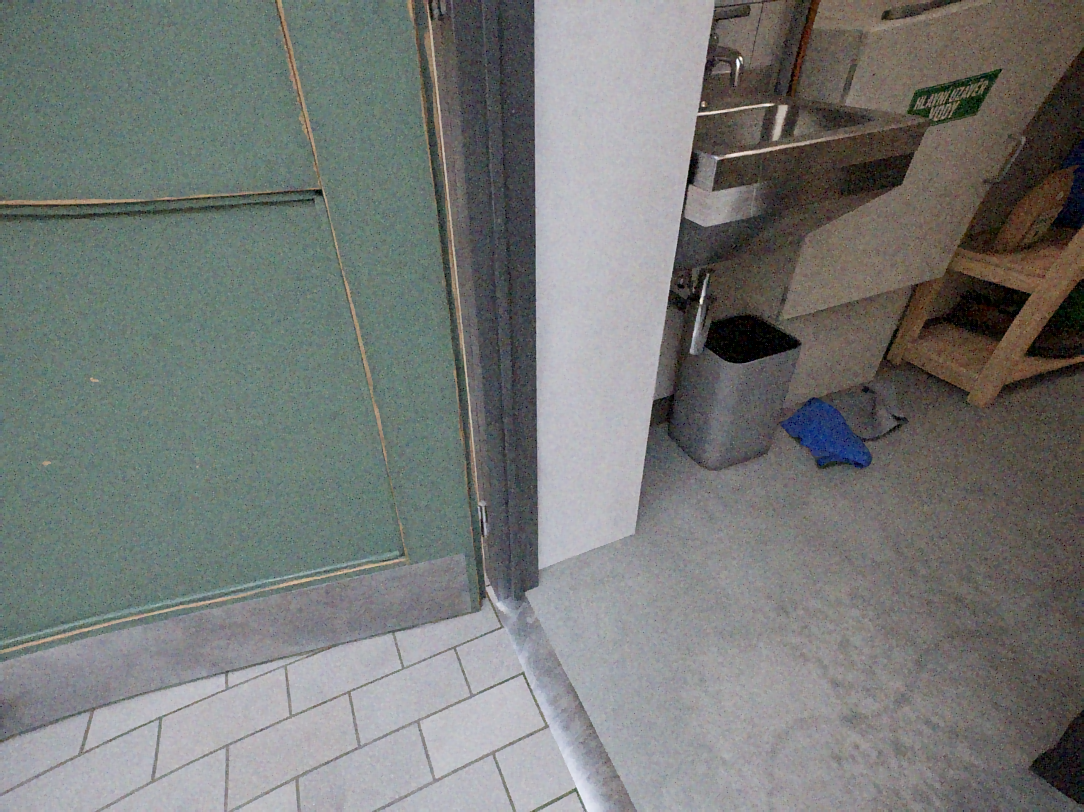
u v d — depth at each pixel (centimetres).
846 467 153.3
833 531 136.2
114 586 94.5
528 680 109.2
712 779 95.9
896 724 102.8
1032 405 172.6
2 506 81.8
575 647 114.1
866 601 121.4
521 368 90.1
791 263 136.2
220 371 77.4
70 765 102.5
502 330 83.2
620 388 107.5
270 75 59.1
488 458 98.1
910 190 136.4
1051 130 165.2
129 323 71.2
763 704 105.1
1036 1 121.0
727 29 111.4
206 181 63.1
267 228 68.5
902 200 137.2
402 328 78.2
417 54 60.9
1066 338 173.6
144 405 77.8
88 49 55.6
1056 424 165.8
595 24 71.1
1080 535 135.7
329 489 93.4
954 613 119.4
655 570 128.1
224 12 55.8
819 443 157.4
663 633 116.2
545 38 69.6
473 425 101.6
